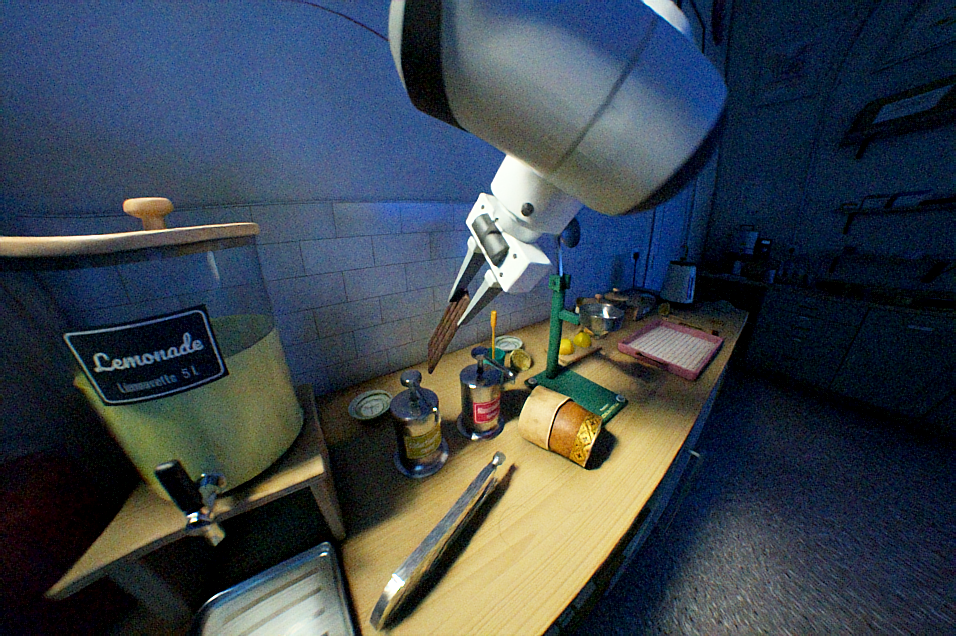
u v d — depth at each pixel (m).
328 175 0.502
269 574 0.249
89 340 0.141
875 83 1.395
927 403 1.254
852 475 1.060
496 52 0.090
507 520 0.334
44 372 0.278
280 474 0.247
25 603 0.178
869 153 1.446
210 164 0.383
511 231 0.250
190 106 0.343
